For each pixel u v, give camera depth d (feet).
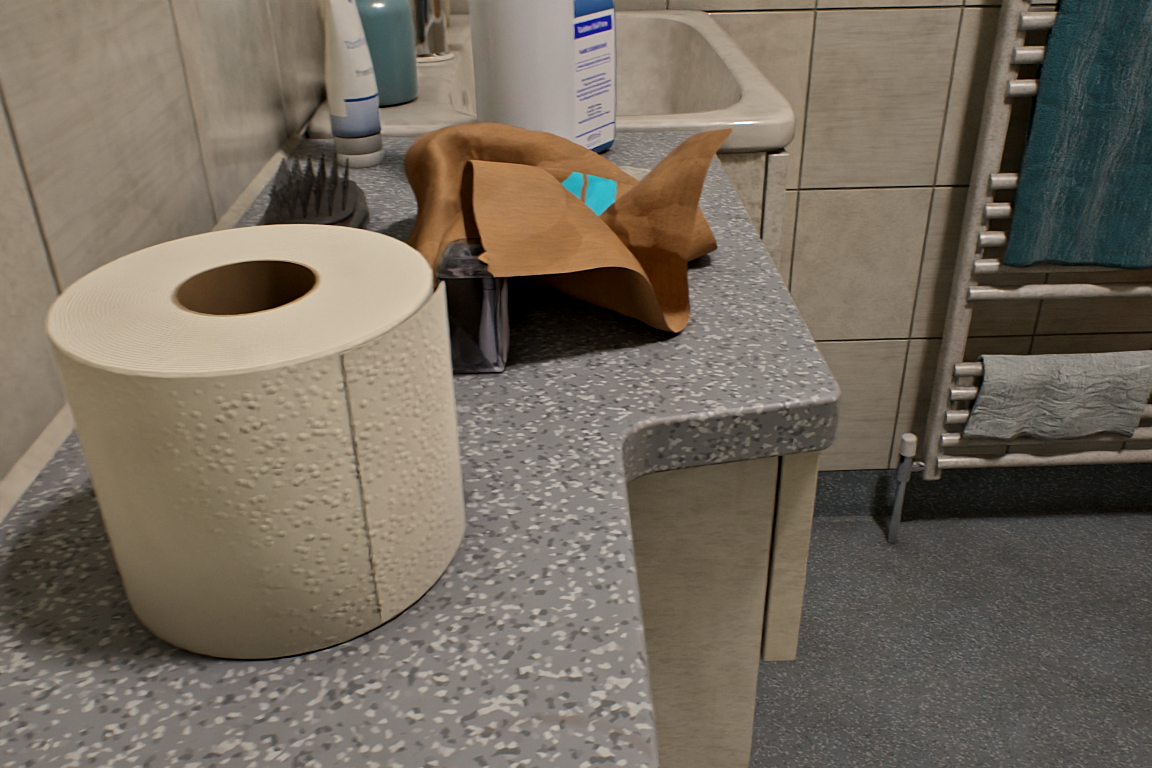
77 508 1.207
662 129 2.687
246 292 1.052
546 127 2.111
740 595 1.642
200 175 1.942
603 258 1.453
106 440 0.888
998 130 4.400
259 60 2.356
